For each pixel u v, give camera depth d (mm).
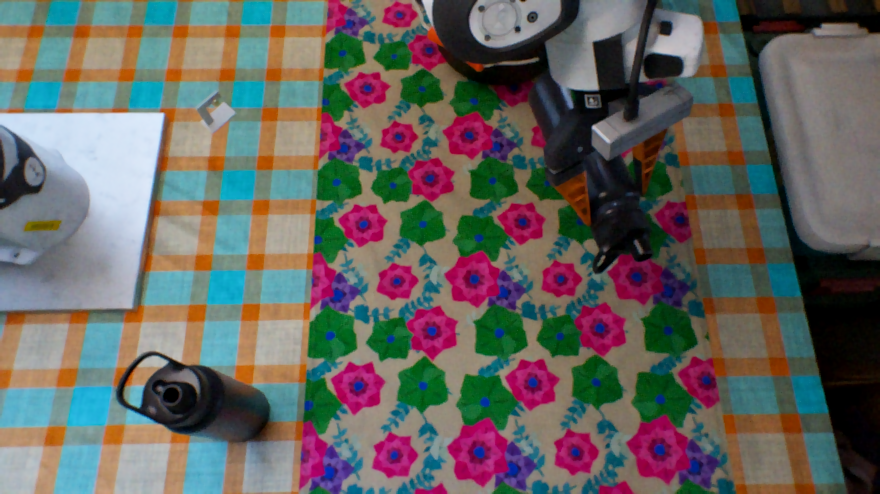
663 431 823
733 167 963
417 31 1047
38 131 954
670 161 965
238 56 1027
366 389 838
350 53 1030
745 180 956
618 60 502
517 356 856
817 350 1719
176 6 1061
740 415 832
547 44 533
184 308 876
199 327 866
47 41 1032
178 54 1027
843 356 1714
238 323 869
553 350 859
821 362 1383
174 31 1043
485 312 877
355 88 1006
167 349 855
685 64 499
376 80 1012
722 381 848
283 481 797
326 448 811
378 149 967
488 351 858
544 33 467
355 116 988
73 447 810
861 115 1100
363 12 1060
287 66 1021
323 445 812
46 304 859
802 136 1089
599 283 894
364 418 825
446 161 961
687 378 848
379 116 988
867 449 1265
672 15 529
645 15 489
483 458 809
